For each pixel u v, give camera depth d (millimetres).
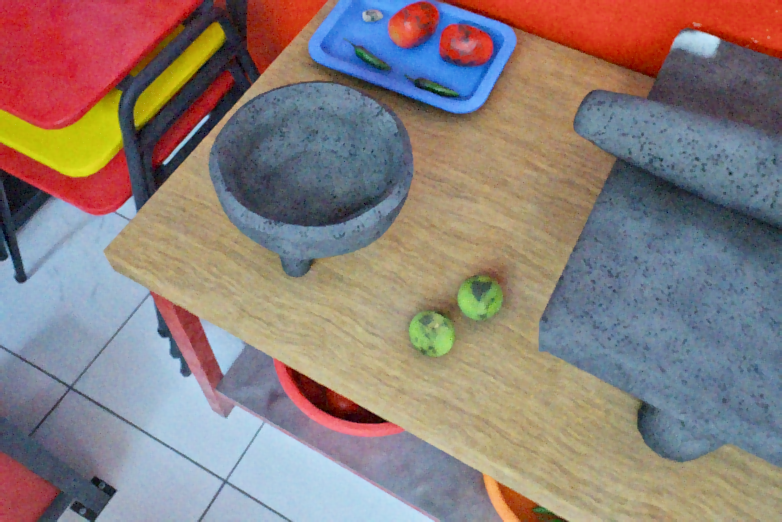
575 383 678
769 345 517
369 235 652
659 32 861
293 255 660
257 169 727
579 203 791
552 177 811
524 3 923
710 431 521
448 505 1040
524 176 811
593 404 667
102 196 949
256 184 720
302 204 715
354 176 735
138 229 766
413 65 900
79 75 831
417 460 1074
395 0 946
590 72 901
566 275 539
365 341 698
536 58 914
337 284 732
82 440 1227
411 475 1062
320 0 1107
